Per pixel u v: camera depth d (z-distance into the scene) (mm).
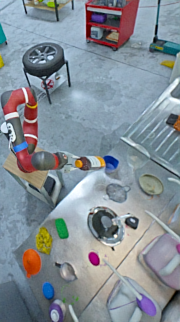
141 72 2767
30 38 4510
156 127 1400
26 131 1354
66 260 1092
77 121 2608
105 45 3422
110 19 3142
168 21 3260
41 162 872
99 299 923
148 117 1471
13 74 3818
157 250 814
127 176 1258
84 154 2281
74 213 1226
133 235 1062
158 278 833
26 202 2157
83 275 1028
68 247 1126
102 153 2216
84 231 1149
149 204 1125
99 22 3196
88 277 1017
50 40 4154
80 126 2543
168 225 975
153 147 1322
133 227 1050
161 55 2841
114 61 3093
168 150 1279
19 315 1425
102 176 1309
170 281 754
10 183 2367
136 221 1054
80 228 1165
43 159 874
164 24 3246
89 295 974
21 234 1970
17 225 2037
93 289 982
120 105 2539
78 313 947
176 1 3530
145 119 1466
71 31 4097
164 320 787
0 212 2184
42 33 4467
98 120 2508
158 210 1094
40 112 2938
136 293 691
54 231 1201
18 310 1463
